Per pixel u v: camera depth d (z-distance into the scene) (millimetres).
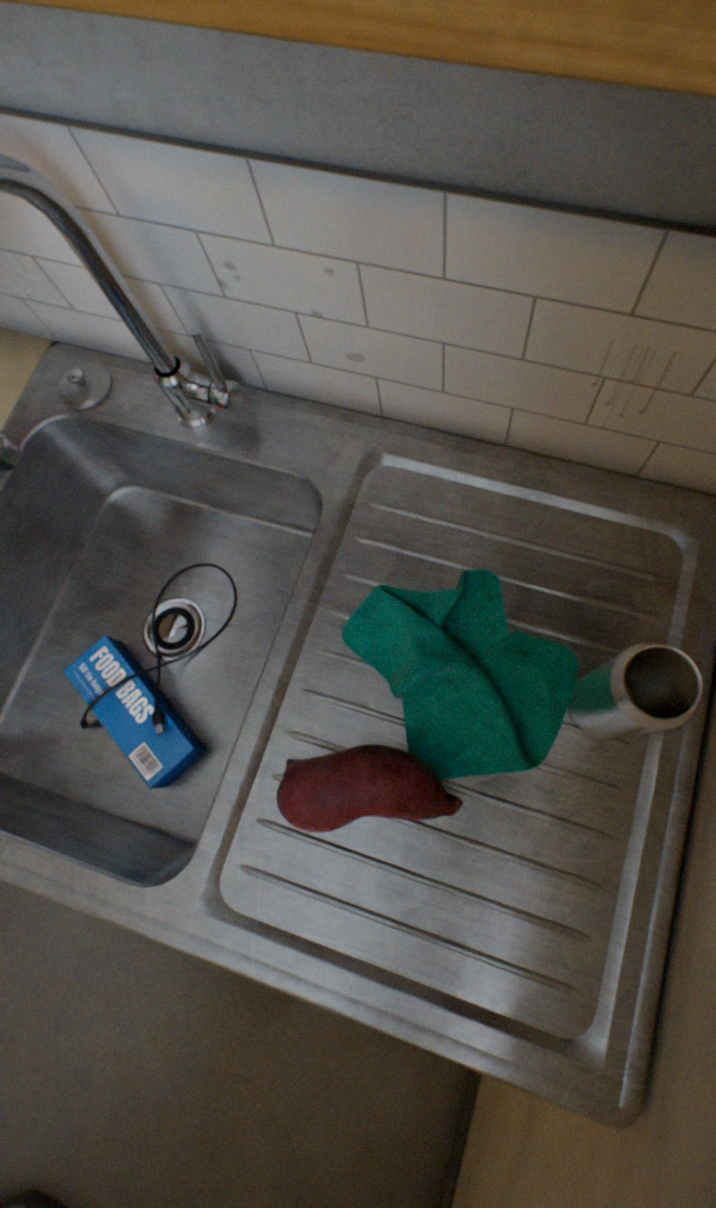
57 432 745
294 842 568
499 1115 950
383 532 657
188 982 1336
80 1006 1337
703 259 387
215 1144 1244
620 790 561
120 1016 1326
